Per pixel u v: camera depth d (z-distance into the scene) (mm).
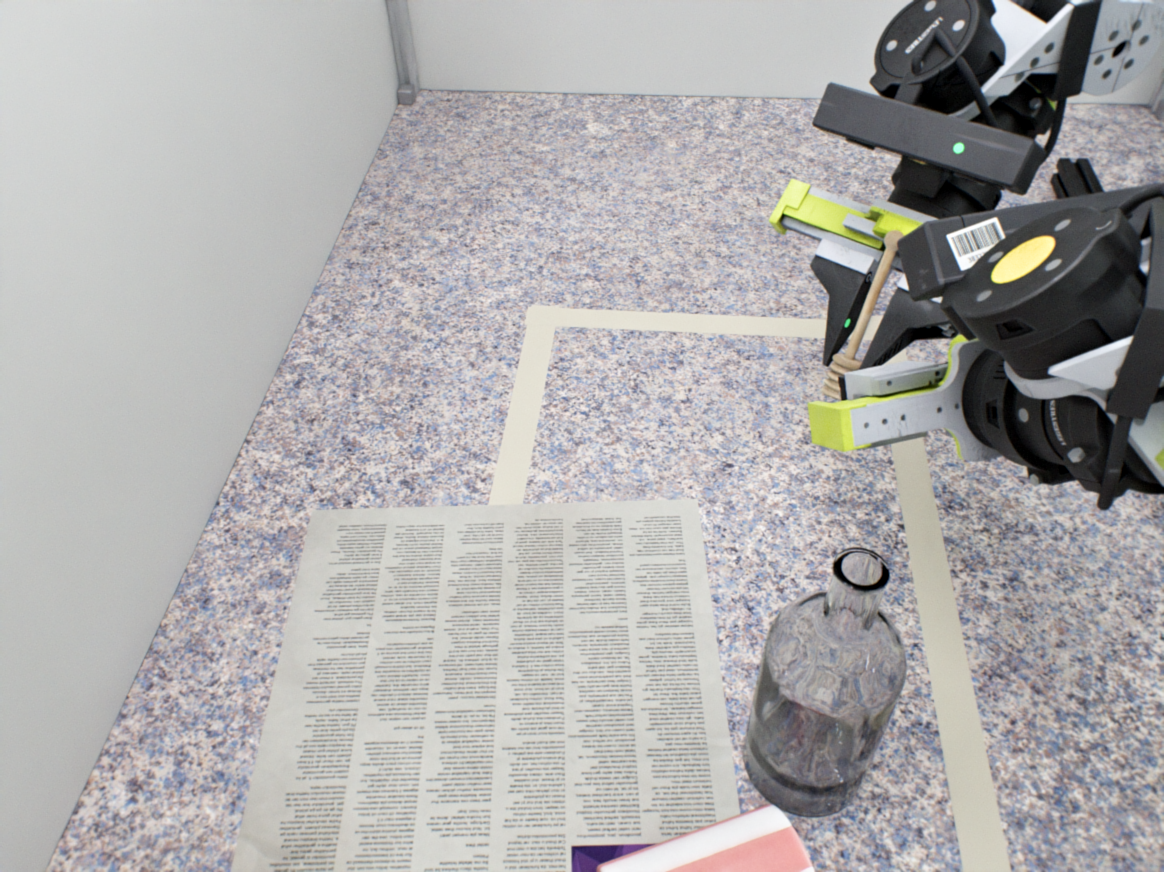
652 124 1148
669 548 716
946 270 422
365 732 621
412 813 584
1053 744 605
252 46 780
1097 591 682
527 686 640
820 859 560
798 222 656
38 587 544
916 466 766
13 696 529
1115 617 667
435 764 605
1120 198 445
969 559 703
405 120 1169
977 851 562
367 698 637
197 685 648
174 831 581
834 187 1045
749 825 511
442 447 793
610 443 792
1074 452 397
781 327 887
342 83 993
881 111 553
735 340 876
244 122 772
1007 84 557
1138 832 568
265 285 828
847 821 575
